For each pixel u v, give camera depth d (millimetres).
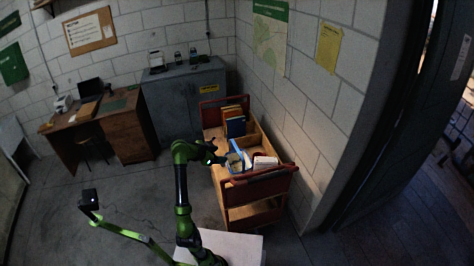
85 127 2093
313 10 842
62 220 1594
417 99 689
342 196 1223
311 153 1196
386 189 1357
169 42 2052
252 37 1723
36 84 1716
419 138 983
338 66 802
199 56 2092
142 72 2168
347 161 973
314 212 1286
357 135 852
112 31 1748
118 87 2177
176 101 2090
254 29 1620
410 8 486
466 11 437
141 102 2124
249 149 1558
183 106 2152
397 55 614
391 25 521
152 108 2054
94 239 1498
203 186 2021
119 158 2094
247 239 1143
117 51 1916
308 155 1237
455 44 549
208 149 745
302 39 1010
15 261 1059
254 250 1086
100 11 1566
